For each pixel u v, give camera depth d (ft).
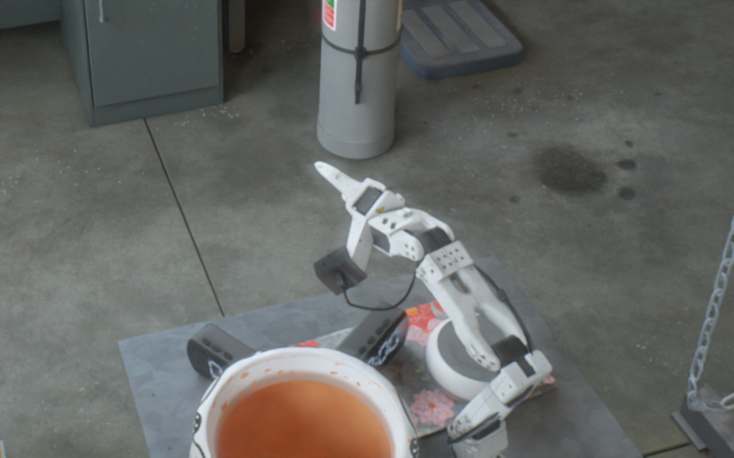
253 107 10.319
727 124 9.925
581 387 4.649
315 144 9.818
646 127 9.915
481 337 3.758
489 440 4.002
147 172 9.539
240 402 4.124
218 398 3.916
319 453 4.199
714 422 6.928
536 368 3.699
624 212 8.959
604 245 8.639
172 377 4.746
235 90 10.562
